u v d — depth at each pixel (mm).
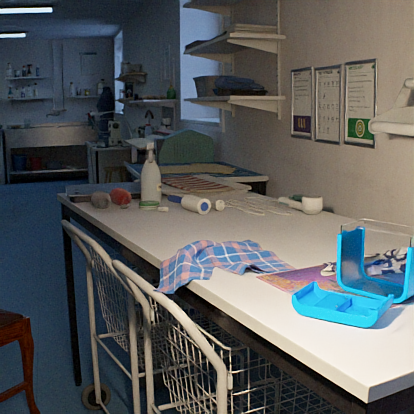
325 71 2162
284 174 2635
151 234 1528
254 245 1340
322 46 2171
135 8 6537
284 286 1070
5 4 5832
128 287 1504
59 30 8162
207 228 1596
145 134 4821
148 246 1399
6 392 2001
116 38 8971
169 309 1114
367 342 810
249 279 1128
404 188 1710
